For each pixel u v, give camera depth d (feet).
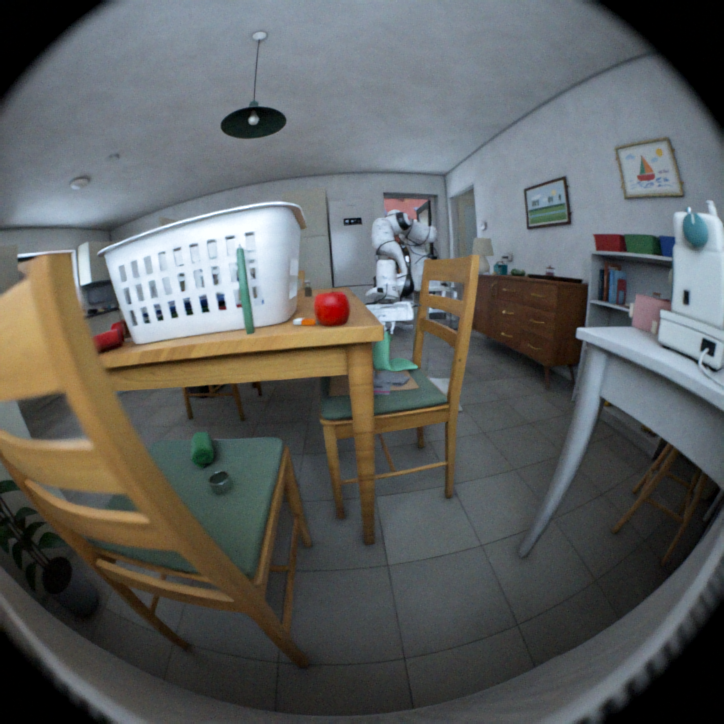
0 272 3.445
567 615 1.188
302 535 2.517
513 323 6.705
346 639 1.547
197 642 1.299
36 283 0.252
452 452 2.880
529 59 2.243
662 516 1.505
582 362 4.617
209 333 1.959
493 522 2.629
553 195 5.195
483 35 1.992
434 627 1.569
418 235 4.710
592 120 2.655
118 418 0.460
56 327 0.299
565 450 1.658
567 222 4.993
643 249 2.485
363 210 10.408
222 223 1.598
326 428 2.528
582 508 2.363
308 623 1.708
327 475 3.816
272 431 5.050
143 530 0.614
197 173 8.565
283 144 7.820
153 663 0.869
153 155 5.803
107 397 0.432
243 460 1.863
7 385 0.290
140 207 9.967
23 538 0.781
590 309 4.220
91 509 0.586
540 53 1.868
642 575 1.028
